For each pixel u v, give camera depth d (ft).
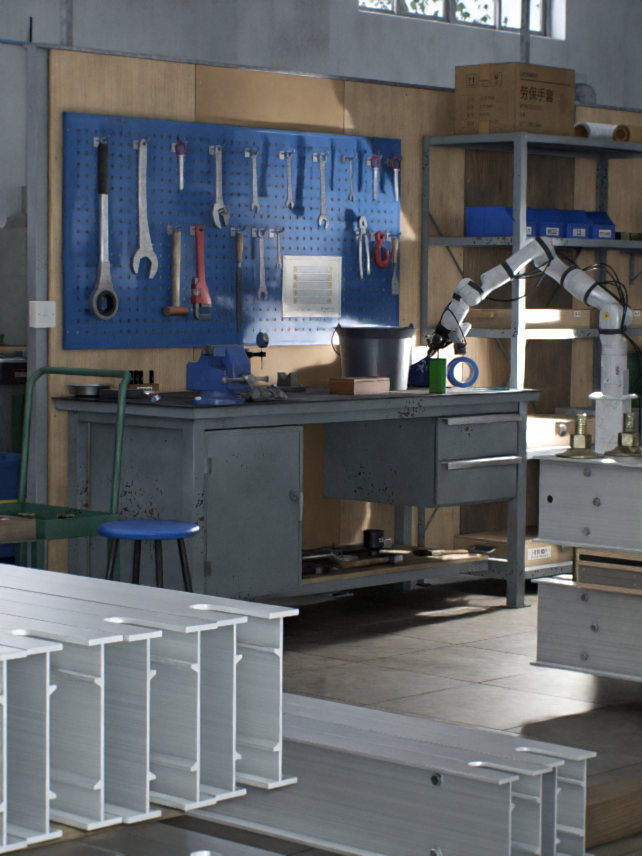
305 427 27.186
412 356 28.417
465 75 28.241
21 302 41.601
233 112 26.000
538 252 26.290
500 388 26.568
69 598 10.439
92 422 23.952
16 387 32.789
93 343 24.510
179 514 23.264
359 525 28.010
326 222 26.912
